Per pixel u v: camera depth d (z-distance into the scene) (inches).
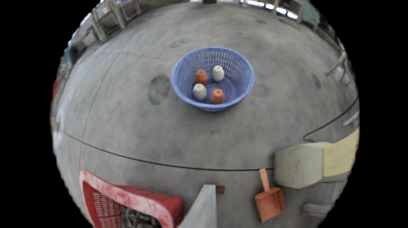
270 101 25.24
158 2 61.85
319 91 25.49
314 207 10.87
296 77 27.71
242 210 17.26
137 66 33.72
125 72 33.44
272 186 18.38
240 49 32.85
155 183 20.27
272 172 19.46
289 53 32.10
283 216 15.18
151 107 26.88
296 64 29.87
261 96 25.89
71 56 62.50
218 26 39.88
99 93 31.53
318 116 22.61
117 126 25.71
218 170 20.90
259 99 25.62
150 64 33.19
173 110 26.08
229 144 22.39
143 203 8.33
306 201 15.28
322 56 32.99
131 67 34.02
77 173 20.30
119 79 32.49
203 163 21.38
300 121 22.72
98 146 23.89
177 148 22.80
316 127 21.62
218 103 23.33
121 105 28.11
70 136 26.36
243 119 24.10
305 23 51.82
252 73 20.27
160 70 31.51
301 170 11.36
